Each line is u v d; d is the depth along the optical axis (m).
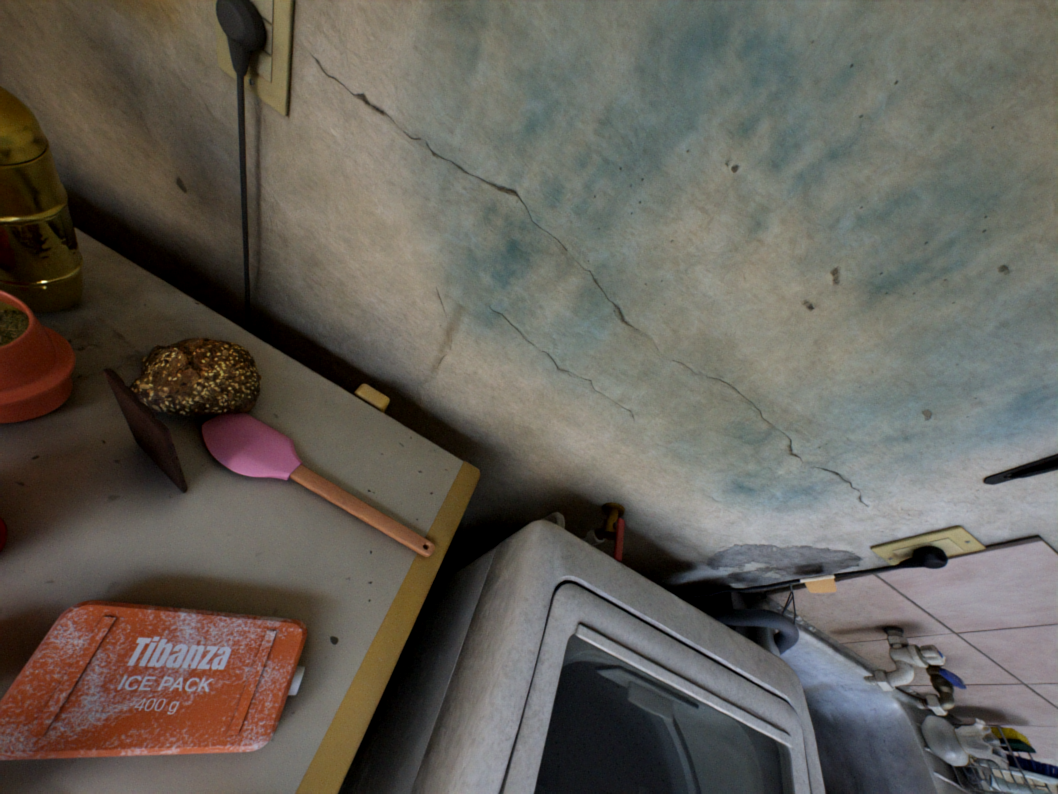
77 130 0.489
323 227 0.492
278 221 0.503
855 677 0.896
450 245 0.463
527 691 0.375
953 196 0.317
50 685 0.253
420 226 0.457
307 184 0.458
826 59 0.284
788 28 0.279
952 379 0.417
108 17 0.391
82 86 0.448
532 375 0.571
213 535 0.365
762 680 0.544
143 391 0.375
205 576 0.346
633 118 0.337
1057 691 0.763
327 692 0.349
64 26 0.408
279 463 0.417
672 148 0.344
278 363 0.491
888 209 0.334
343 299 0.566
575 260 0.436
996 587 0.606
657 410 0.554
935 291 0.366
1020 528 0.529
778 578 0.767
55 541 0.309
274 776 0.306
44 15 0.405
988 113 0.282
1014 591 0.601
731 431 0.545
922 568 0.621
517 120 0.360
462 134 0.380
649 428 0.582
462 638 0.498
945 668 0.816
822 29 0.275
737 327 0.440
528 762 0.347
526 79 0.338
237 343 0.476
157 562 0.334
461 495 0.533
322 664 0.358
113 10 0.385
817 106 0.302
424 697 0.497
